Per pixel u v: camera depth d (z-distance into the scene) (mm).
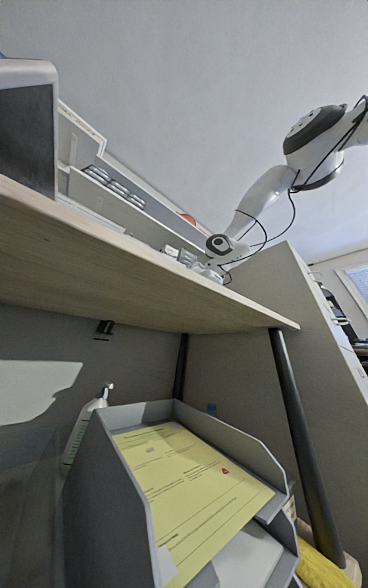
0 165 222
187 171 1233
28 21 703
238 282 824
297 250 2000
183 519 181
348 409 351
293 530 208
